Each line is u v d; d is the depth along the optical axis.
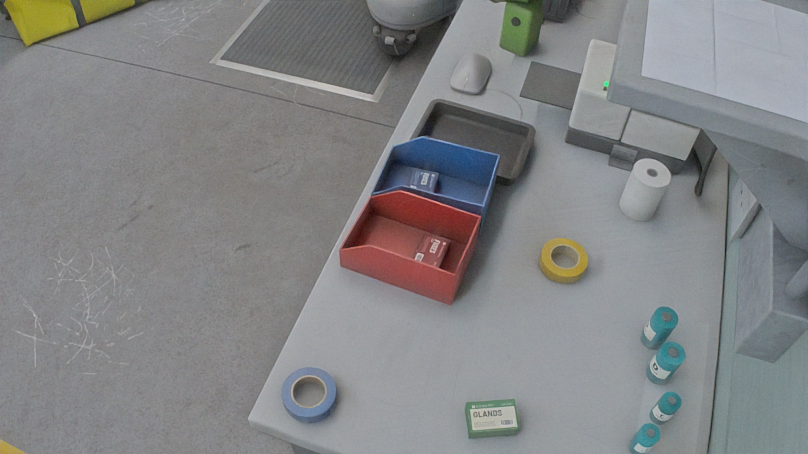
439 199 0.939
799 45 0.529
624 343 0.884
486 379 0.849
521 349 0.876
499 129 1.111
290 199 2.127
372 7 2.443
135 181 2.160
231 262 1.976
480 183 1.040
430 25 2.703
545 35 1.290
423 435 0.803
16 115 2.353
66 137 2.282
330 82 2.465
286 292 1.919
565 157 1.088
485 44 1.264
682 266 0.962
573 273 0.928
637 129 1.031
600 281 0.943
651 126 1.016
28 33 2.566
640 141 1.047
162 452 1.620
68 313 1.852
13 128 2.310
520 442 0.799
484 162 1.001
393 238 0.974
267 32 2.651
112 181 2.159
